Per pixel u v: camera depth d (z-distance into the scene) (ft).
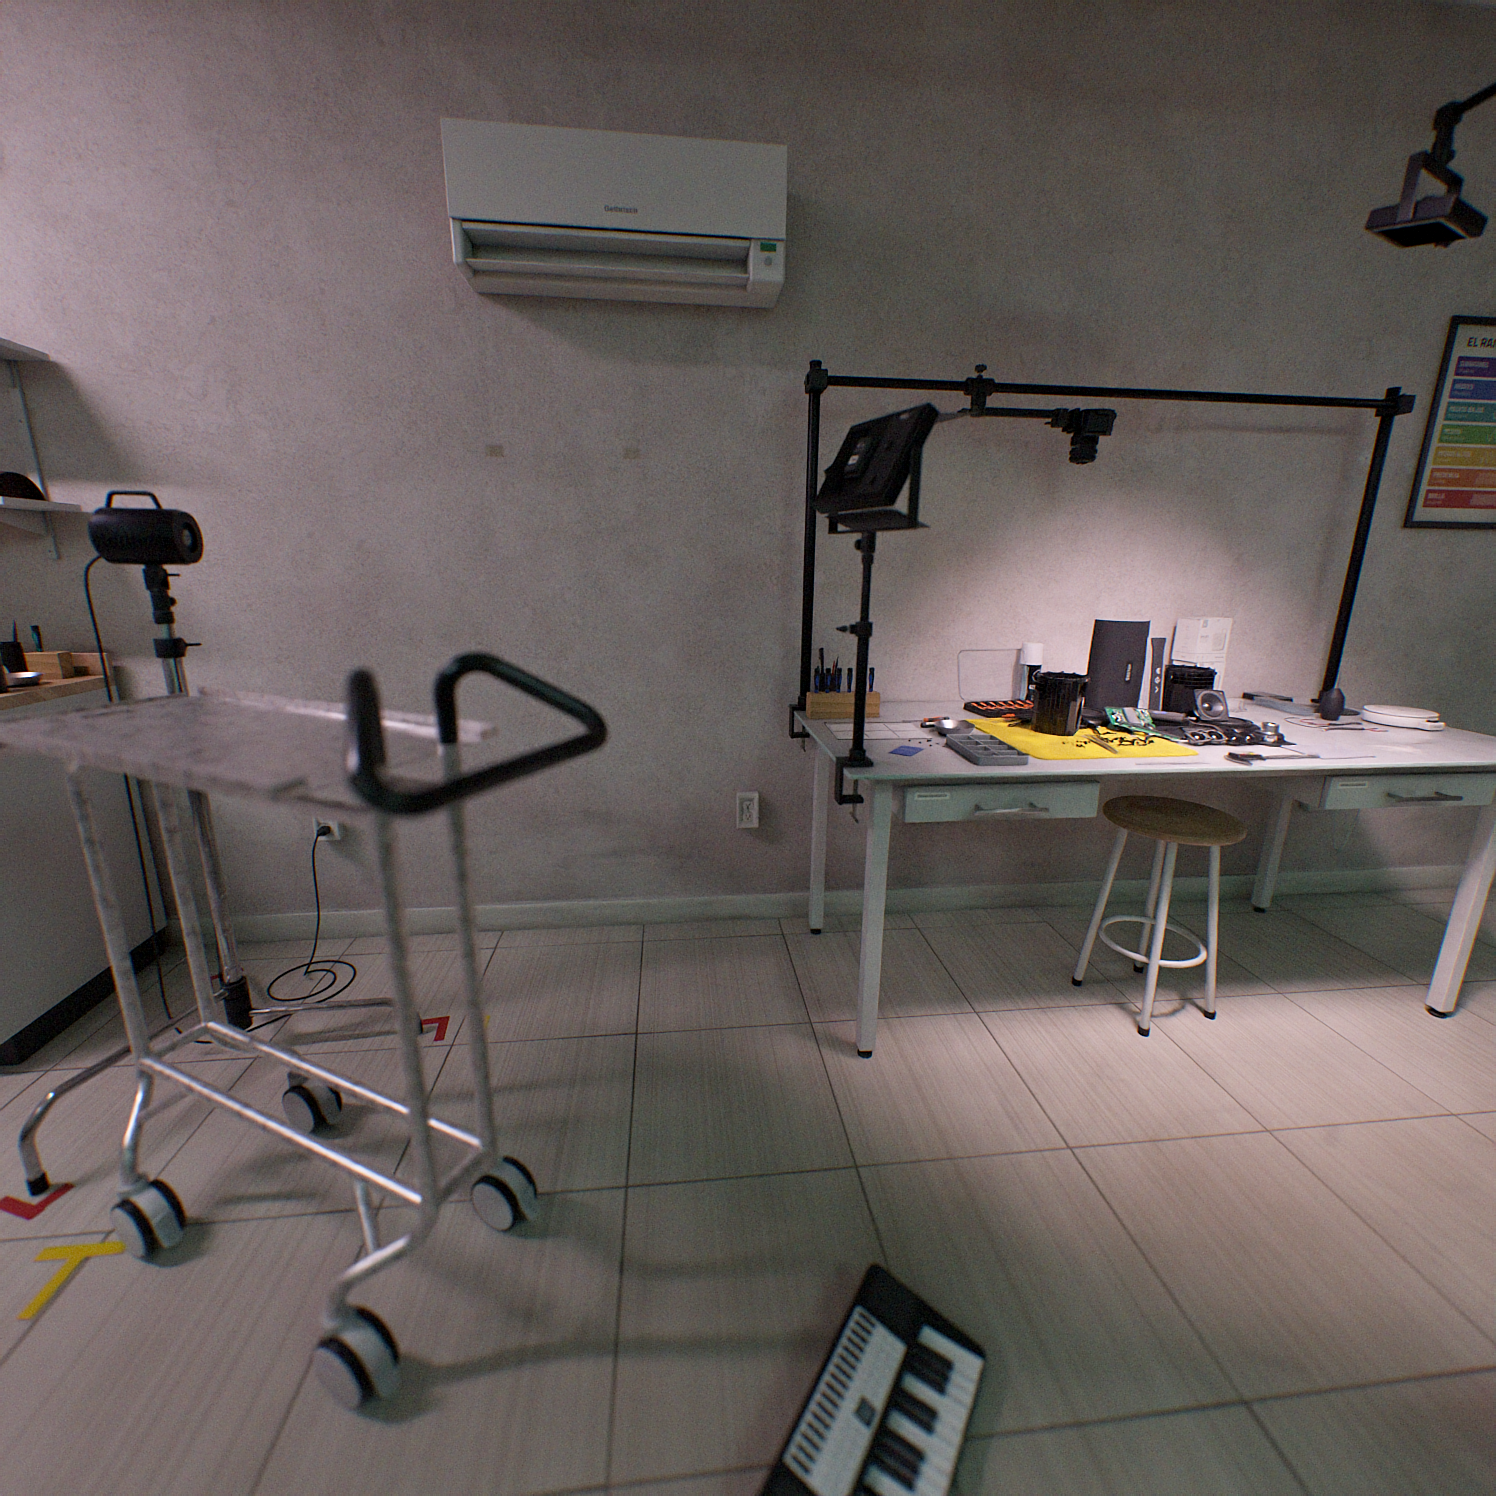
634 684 6.974
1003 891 7.996
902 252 6.289
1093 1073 5.431
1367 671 7.871
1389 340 6.979
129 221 5.602
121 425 5.939
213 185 5.606
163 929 7.007
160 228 5.636
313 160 5.640
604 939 7.283
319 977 6.562
